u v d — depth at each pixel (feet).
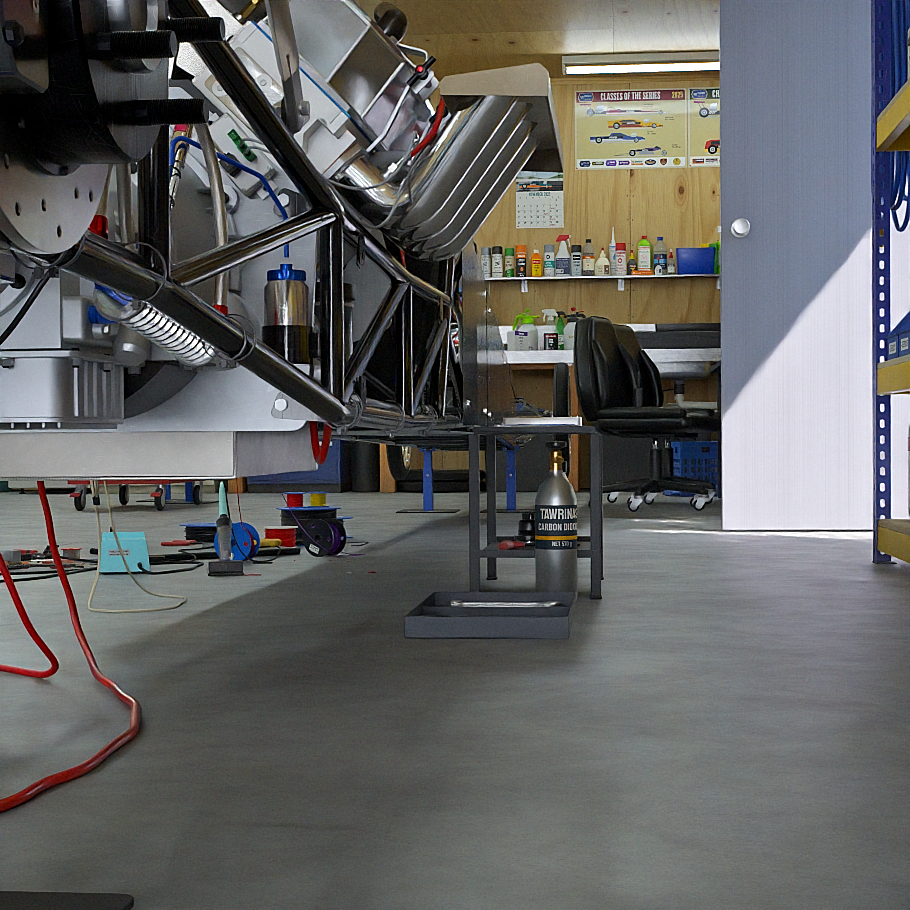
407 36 29.921
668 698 6.424
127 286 4.404
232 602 10.391
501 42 30.421
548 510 10.119
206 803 4.613
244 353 5.302
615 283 33.446
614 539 16.673
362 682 6.906
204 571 12.902
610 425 23.207
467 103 6.532
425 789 4.778
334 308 6.275
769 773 4.973
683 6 27.977
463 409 11.031
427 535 17.603
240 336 5.224
